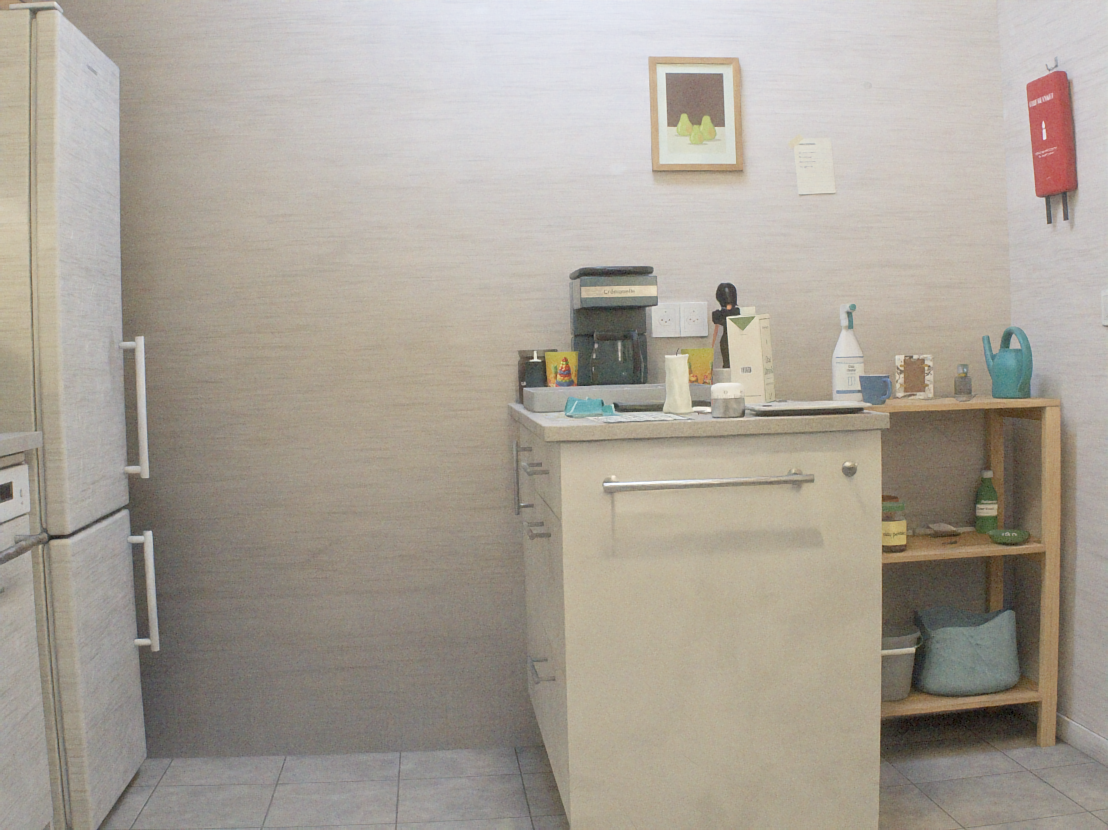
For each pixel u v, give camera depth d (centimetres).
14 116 246.3
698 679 231.0
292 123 317.7
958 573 341.1
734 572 231.0
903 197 335.8
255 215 317.5
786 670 232.8
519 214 324.8
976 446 340.4
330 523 322.1
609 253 327.6
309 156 318.4
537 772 307.8
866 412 235.6
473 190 323.3
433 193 322.2
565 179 325.7
